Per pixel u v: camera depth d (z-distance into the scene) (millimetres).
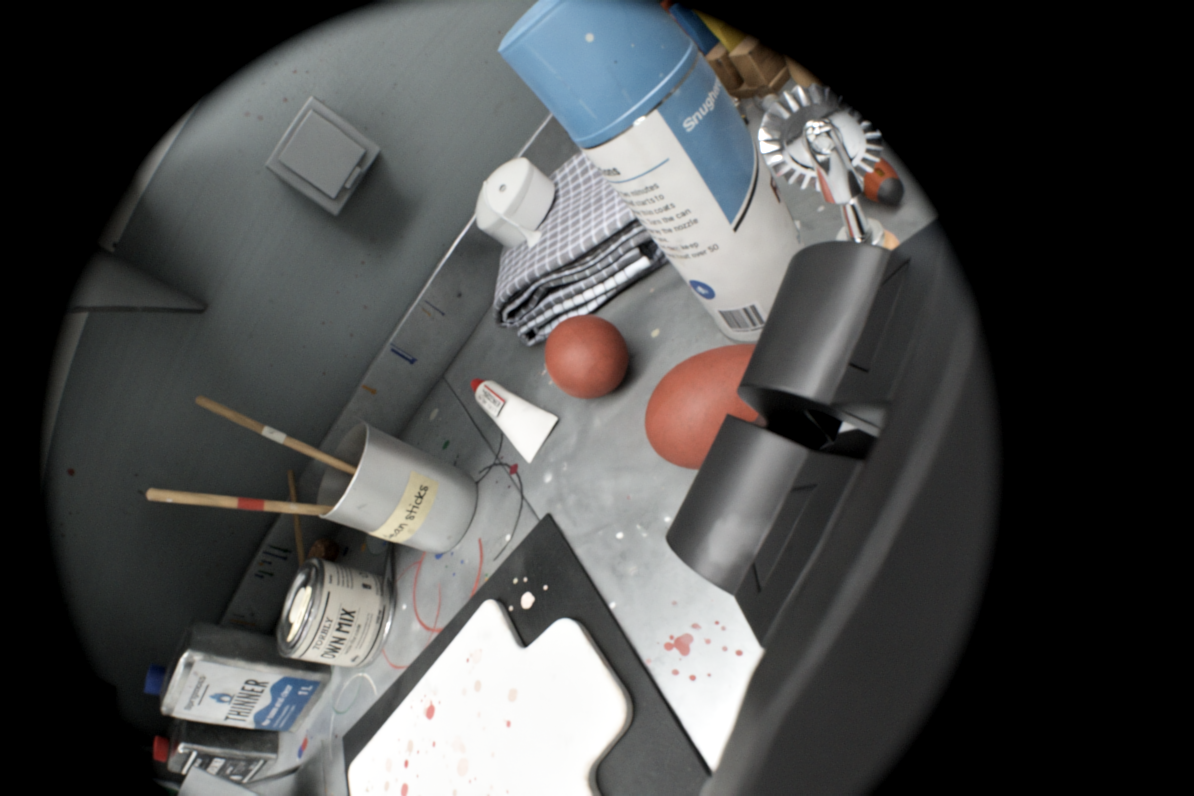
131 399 459
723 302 221
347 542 583
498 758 242
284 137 360
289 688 436
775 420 61
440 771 270
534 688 246
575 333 283
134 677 653
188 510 556
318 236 458
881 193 195
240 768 471
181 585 607
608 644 233
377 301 521
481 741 257
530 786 219
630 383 309
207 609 646
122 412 461
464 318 544
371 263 495
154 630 625
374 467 325
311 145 369
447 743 277
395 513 341
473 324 552
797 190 263
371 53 380
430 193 479
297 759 447
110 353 424
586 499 295
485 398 404
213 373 486
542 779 216
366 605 400
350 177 398
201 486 547
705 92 141
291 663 441
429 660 342
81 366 414
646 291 338
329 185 394
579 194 357
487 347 509
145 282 377
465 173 482
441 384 566
